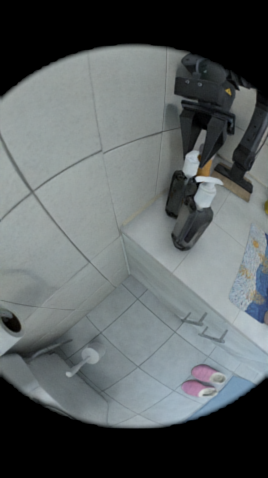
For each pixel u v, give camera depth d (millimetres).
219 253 310
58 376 365
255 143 265
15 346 280
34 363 319
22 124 72
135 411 356
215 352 550
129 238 354
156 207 384
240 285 262
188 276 286
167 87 140
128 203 316
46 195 153
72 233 238
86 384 453
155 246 325
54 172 141
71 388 340
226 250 313
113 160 199
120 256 498
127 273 750
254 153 300
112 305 744
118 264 539
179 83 100
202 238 332
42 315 323
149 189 345
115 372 529
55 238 213
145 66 89
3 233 127
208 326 375
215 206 387
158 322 688
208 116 148
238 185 428
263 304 227
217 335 371
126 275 763
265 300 231
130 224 357
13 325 140
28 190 127
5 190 102
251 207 390
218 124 141
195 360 543
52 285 282
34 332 341
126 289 792
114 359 575
